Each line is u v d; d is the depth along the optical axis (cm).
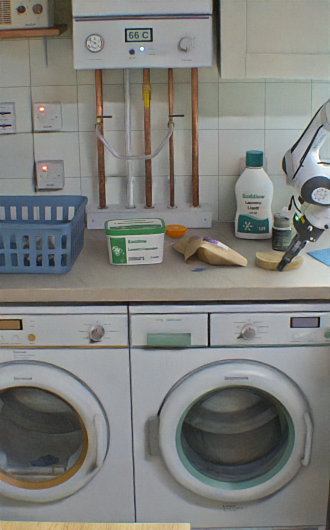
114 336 256.0
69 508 275.0
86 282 253.9
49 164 297.5
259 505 273.6
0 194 304.5
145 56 260.3
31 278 257.5
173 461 263.6
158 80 291.8
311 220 250.1
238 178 301.7
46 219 307.1
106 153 299.7
